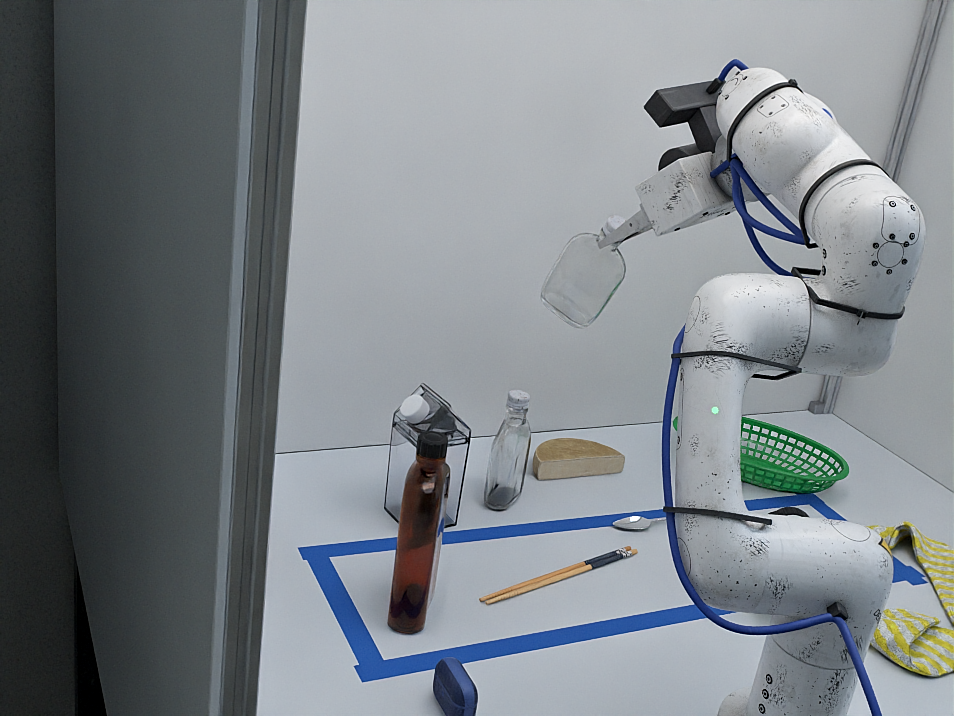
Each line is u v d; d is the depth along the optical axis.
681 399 0.916
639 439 1.697
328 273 1.431
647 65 1.499
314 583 1.239
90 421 1.025
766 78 1.021
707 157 1.139
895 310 0.895
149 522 0.723
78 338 1.092
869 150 1.719
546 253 1.553
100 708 1.491
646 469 1.606
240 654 0.569
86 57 0.928
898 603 1.360
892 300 0.887
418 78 1.375
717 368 0.883
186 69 0.548
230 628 0.555
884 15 1.627
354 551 1.309
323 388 1.495
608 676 1.154
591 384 1.680
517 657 1.164
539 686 1.125
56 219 1.260
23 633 1.503
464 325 1.546
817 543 0.873
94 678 1.468
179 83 0.566
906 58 1.676
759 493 1.583
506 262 1.533
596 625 1.235
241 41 0.445
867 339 0.903
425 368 1.548
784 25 1.563
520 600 1.261
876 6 1.615
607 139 1.520
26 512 1.435
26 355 1.354
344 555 1.298
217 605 0.546
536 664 1.157
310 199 1.381
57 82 1.175
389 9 1.326
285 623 1.166
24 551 1.456
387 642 1.159
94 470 1.012
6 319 1.327
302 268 1.413
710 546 0.863
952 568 1.440
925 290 1.701
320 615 1.186
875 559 0.878
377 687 1.091
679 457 0.906
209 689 0.565
